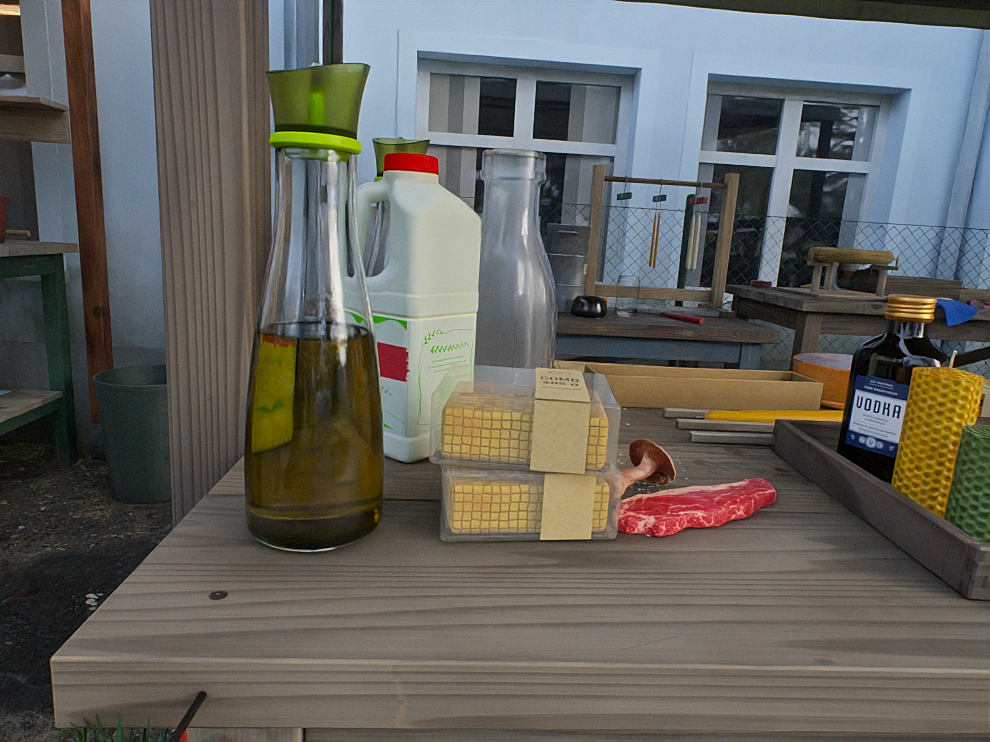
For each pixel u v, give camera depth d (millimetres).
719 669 280
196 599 305
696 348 2127
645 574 353
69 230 2635
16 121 2347
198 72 473
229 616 294
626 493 463
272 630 286
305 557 349
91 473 2490
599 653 283
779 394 717
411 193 468
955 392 410
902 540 399
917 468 427
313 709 272
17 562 1845
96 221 2449
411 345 474
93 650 266
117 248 2660
